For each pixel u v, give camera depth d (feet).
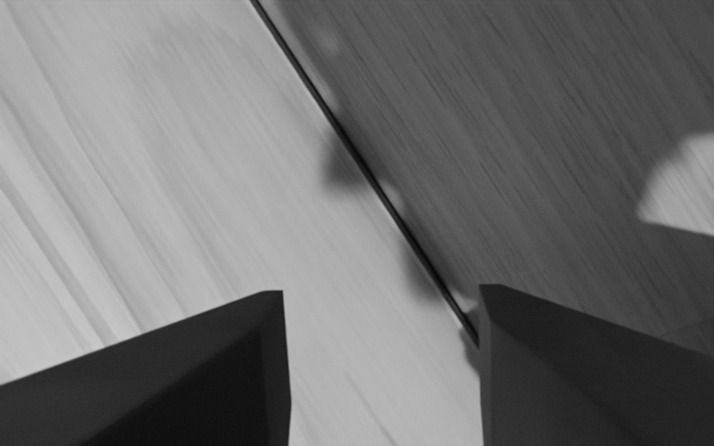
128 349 0.264
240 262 0.968
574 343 0.255
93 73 0.962
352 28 0.959
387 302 1.003
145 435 0.219
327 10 0.972
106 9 0.978
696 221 0.783
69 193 0.934
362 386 0.979
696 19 0.706
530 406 0.254
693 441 0.183
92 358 0.256
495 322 0.281
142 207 0.951
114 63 0.970
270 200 0.988
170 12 0.996
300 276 0.982
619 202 0.828
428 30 0.890
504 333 0.272
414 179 0.996
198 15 1.004
